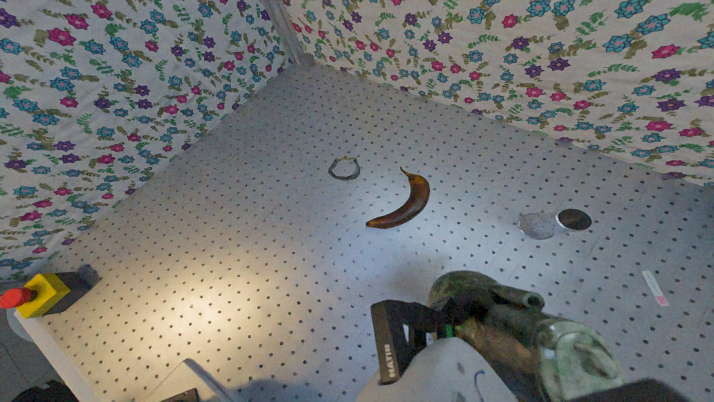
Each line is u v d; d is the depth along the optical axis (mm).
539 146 464
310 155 524
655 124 348
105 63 377
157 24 393
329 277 419
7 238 426
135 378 397
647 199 402
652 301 348
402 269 409
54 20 315
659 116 335
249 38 520
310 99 589
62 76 352
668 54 271
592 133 413
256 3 485
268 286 426
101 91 394
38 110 355
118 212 531
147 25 385
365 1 400
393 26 417
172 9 395
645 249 375
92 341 428
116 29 362
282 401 358
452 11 346
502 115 478
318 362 372
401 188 467
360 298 399
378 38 458
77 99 379
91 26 342
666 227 383
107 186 496
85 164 443
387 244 428
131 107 440
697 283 350
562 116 412
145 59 410
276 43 576
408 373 108
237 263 450
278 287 433
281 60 617
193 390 366
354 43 501
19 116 345
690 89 290
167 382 378
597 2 262
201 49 464
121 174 502
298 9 493
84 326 441
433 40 403
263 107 599
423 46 424
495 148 474
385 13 402
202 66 485
